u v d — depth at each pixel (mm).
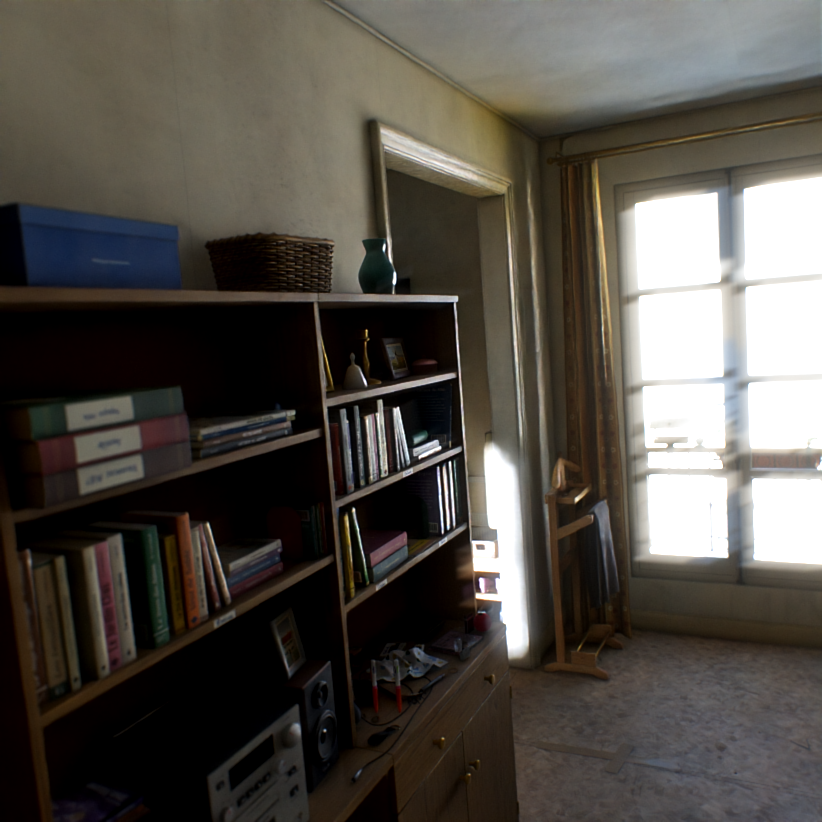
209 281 1790
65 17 1443
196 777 1308
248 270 1644
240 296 1469
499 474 3851
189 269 1730
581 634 4165
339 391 1966
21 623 1048
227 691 1613
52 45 1416
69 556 1177
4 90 1327
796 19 2717
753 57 3099
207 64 1797
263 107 1988
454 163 3078
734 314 3887
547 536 4228
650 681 3693
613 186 4074
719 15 2625
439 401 2469
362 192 2446
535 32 2653
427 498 2362
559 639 3830
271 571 1620
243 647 1844
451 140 3109
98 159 1506
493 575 4595
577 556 4116
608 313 3943
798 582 3950
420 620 2554
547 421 4269
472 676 2244
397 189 4632
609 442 4023
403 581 2608
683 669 3791
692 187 3919
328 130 2270
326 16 2272
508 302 3708
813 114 3418
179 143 1709
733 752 3053
